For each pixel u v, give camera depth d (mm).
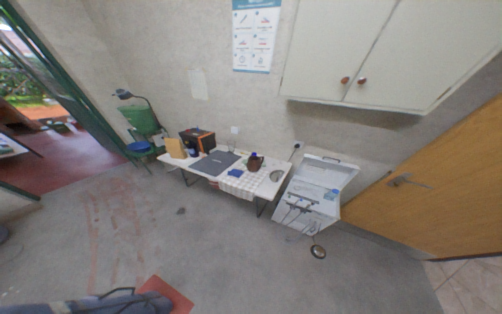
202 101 1311
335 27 503
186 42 999
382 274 1097
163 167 2143
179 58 1107
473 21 390
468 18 390
